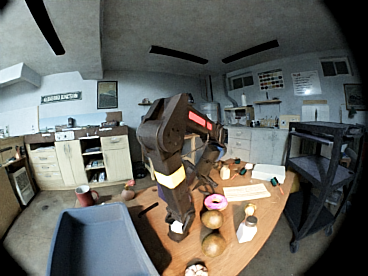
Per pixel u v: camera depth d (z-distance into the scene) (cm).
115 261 17.0
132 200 50.5
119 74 234.2
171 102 22.4
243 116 234.6
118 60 190.7
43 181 120.4
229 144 233.2
